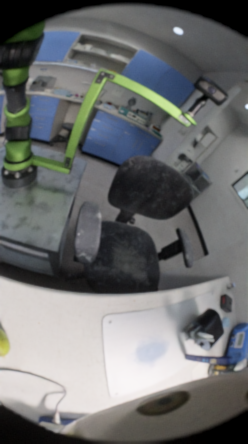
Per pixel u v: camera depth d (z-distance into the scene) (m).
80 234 0.372
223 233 1.891
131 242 0.720
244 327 0.281
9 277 0.615
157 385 0.125
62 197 0.444
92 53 0.558
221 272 0.654
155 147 1.814
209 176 2.365
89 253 0.364
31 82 0.621
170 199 0.619
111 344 0.173
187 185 0.562
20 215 0.318
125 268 0.610
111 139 1.665
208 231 2.203
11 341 0.082
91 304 0.210
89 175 1.676
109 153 1.875
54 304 0.174
